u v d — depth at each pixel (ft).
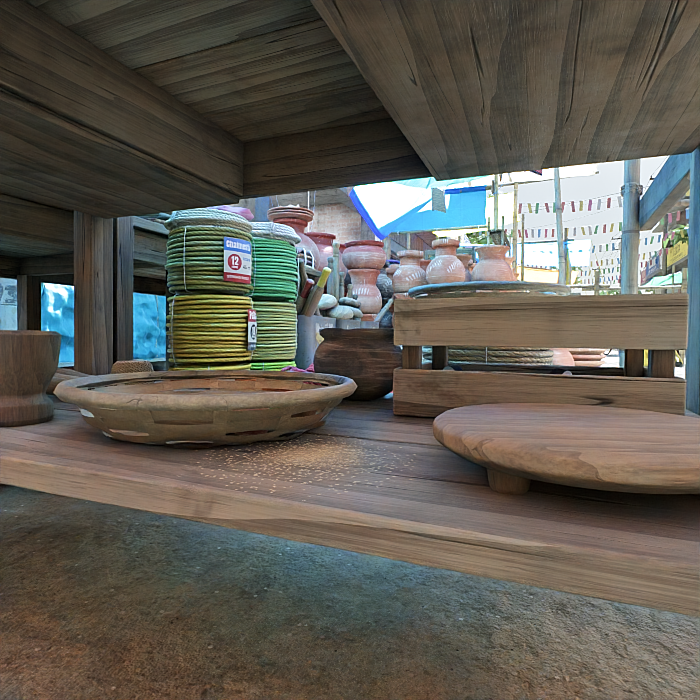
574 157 2.360
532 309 1.829
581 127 2.024
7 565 2.545
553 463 0.880
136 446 1.445
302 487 1.070
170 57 2.267
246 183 3.244
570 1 1.266
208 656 1.843
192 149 2.775
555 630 2.030
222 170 3.034
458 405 1.942
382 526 0.895
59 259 6.000
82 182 2.827
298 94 2.607
